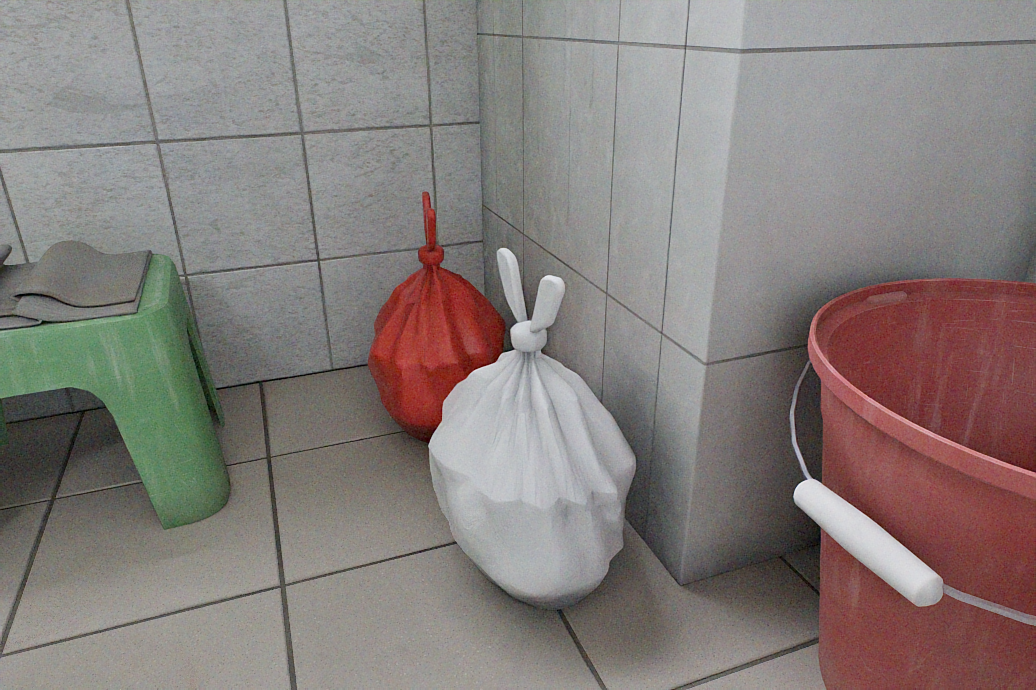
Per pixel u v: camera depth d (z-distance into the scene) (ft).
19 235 2.483
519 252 2.670
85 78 2.369
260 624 1.798
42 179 2.438
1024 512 0.998
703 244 1.559
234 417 2.727
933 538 1.133
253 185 2.679
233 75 2.515
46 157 2.417
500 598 1.869
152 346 1.969
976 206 1.730
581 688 1.618
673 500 1.860
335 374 3.045
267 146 2.643
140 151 2.507
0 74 2.287
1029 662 1.109
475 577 1.940
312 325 2.969
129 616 1.826
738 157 1.440
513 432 1.661
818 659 1.684
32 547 2.071
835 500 1.251
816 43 1.401
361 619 1.809
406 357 2.298
